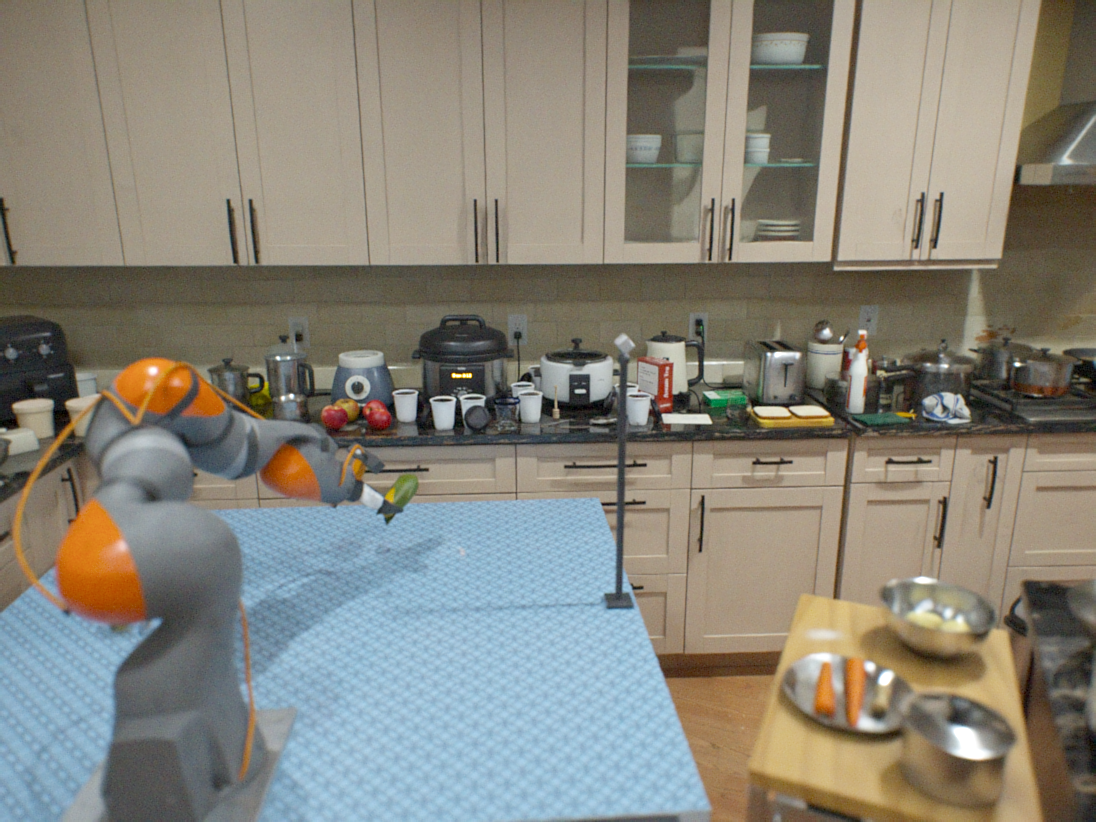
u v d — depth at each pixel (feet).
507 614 6.071
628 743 4.689
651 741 4.705
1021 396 9.823
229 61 8.304
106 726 4.867
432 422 8.889
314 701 5.074
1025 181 8.917
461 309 10.159
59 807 4.254
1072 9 9.663
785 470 8.873
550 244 8.965
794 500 8.946
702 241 9.050
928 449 8.905
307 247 8.827
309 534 7.453
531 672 5.359
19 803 4.286
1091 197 10.242
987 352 9.988
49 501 7.867
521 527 7.588
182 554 3.955
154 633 4.263
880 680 4.506
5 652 5.636
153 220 8.691
